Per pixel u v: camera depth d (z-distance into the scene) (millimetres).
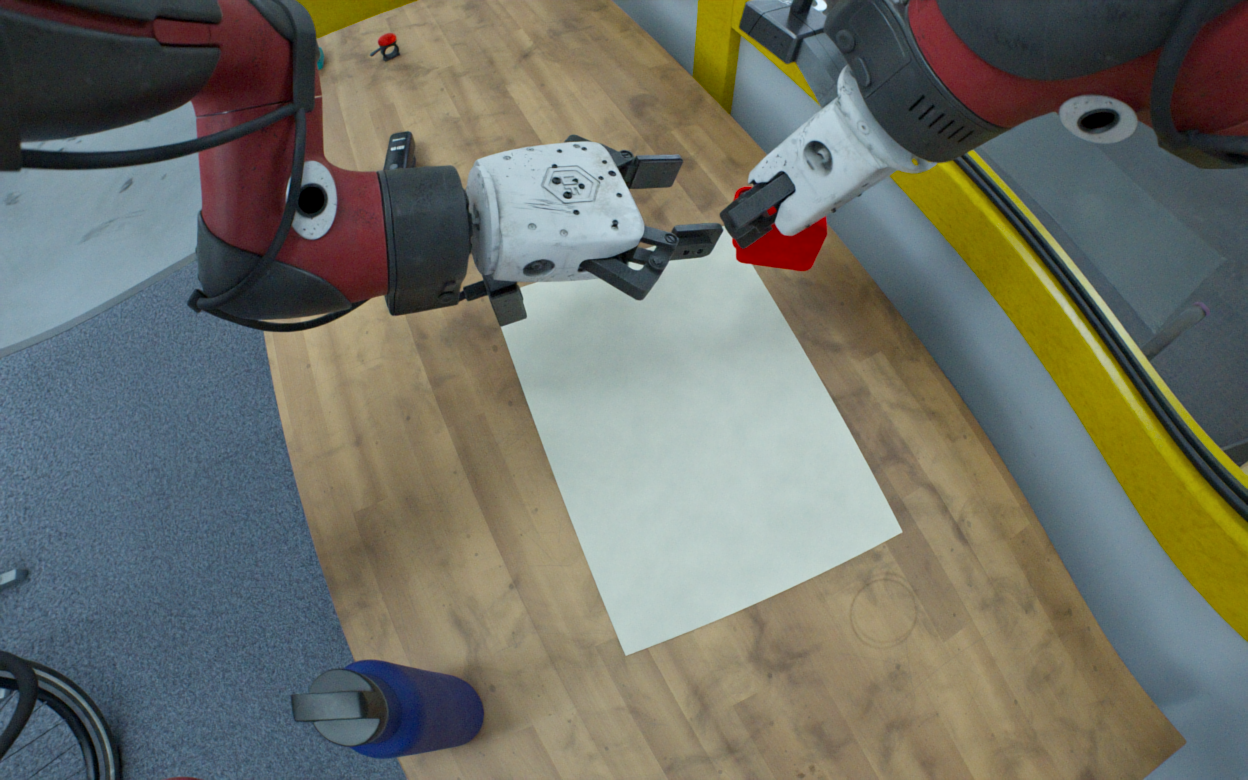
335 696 305
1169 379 1600
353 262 369
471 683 547
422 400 689
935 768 492
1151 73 193
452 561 605
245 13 255
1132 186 2037
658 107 919
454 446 664
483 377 703
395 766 1148
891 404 686
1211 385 1588
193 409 1559
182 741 1132
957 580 587
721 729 527
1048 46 194
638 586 595
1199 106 208
